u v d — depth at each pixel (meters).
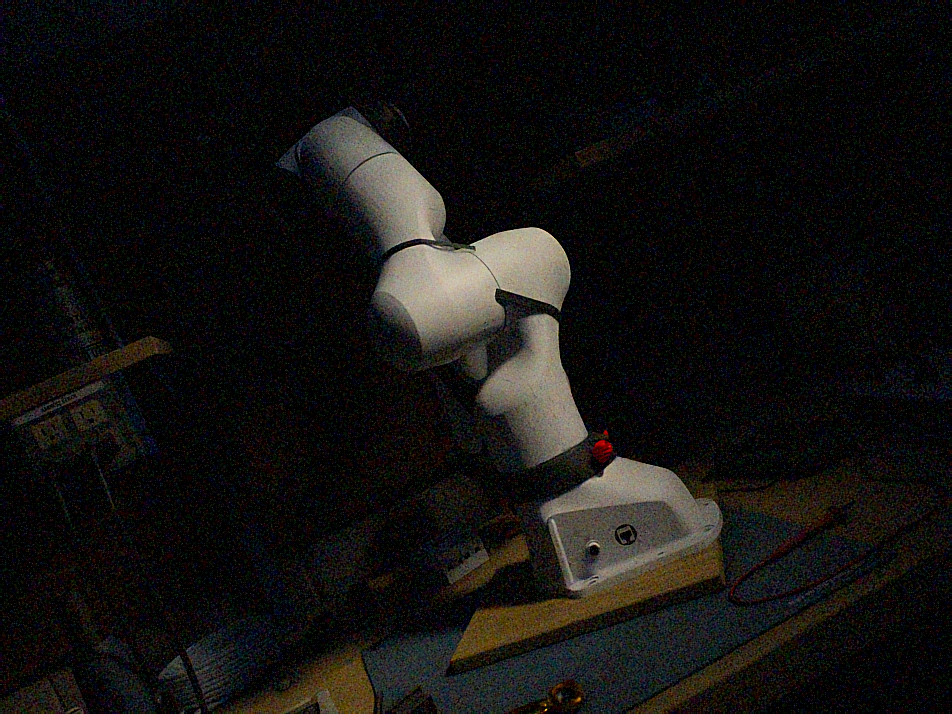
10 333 1.379
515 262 1.019
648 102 1.333
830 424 1.121
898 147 1.704
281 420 1.460
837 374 1.463
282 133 1.469
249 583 1.470
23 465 1.380
